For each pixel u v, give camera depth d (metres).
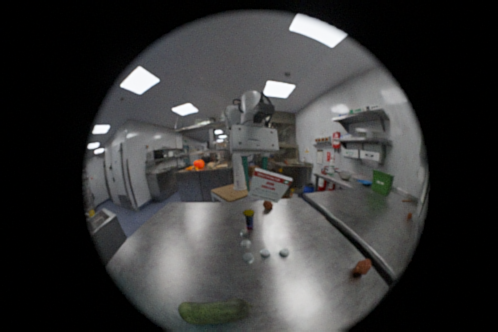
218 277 0.176
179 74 0.688
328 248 0.235
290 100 2.022
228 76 1.116
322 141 1.810
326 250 0.230
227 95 1.788
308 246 0.264
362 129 0.836
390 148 0.438
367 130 0.749
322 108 1.589
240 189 0.867
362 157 0.821
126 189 1.373
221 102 2.092
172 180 2.915
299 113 2.587
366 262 0.099
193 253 0.236
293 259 0.227
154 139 2.242
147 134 1.851
